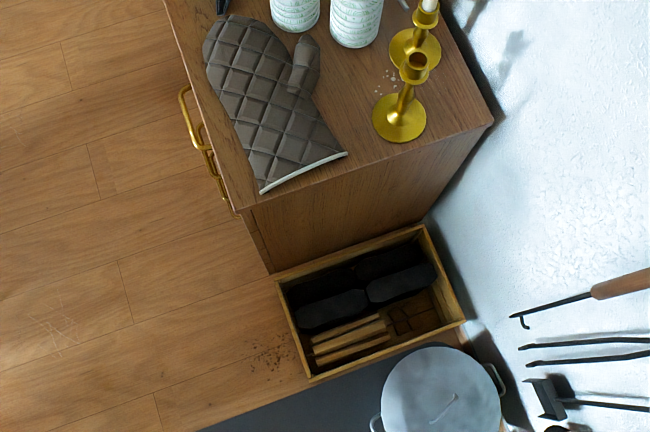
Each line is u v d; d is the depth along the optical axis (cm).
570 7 63.5
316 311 133.7
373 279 141.0
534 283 97.6
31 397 147.0
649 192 61.2
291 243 116.4
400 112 82.6
